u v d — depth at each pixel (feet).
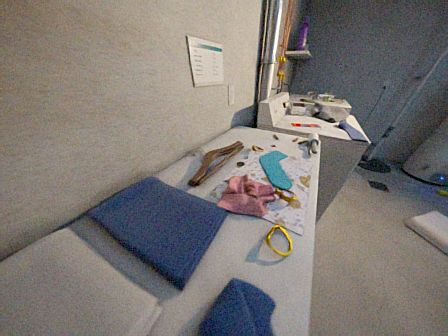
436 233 3.892
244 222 1.245
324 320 2.729
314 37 6.675
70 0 0.891
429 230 3.995
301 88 7.973
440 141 5.559
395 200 5.332
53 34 0.873
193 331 0.721
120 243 1.065
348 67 6.659
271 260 0.997
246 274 0.926
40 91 0.891
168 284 0.878
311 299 2.979
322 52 6.811
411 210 4.951
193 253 0.974
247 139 2.760
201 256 0.981
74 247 0.998
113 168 1.378
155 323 0.742
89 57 1.031
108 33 1.081
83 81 1.039
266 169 1.880
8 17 0.741
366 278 3.296
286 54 5.412
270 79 3.644
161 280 0.894
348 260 3.607
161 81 1.544
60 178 1.079
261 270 0.946
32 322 0.697
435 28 5.101
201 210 1.256
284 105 3.992
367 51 6.132
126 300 0.766
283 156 2.173
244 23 2.567
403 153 7.344
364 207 5.035
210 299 0.823
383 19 5.520
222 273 0.929
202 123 2.345
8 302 0.756
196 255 0.968
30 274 0.859
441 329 2.652
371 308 2.876
